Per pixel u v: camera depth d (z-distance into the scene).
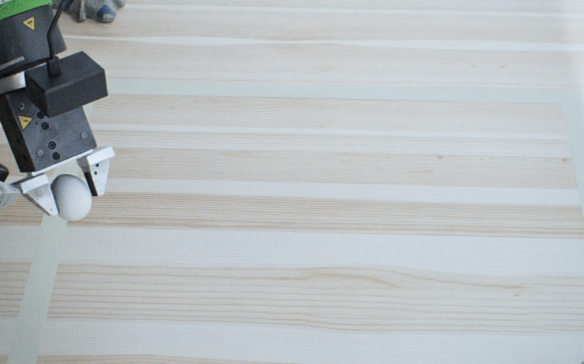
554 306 1.387
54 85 1.207
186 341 1.344
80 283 1.410
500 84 1.704
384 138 1.613
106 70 1.724
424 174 1.558
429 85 1.701
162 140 1.607
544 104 1.670
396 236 1.472
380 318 1.372
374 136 1.616
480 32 1.800
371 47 1.770
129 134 1.616
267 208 1.508
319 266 1.433
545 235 1.475
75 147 1.325
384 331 1.357
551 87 1.699
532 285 1.412
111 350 1.334
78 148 1.326
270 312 1.378
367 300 1.392
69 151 1.321
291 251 1.452
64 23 1.812
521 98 1.679
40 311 1.377
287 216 1.498
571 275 1.424
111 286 1.407
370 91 1.690
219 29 1.802
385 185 1.542
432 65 1.737
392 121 1.640
